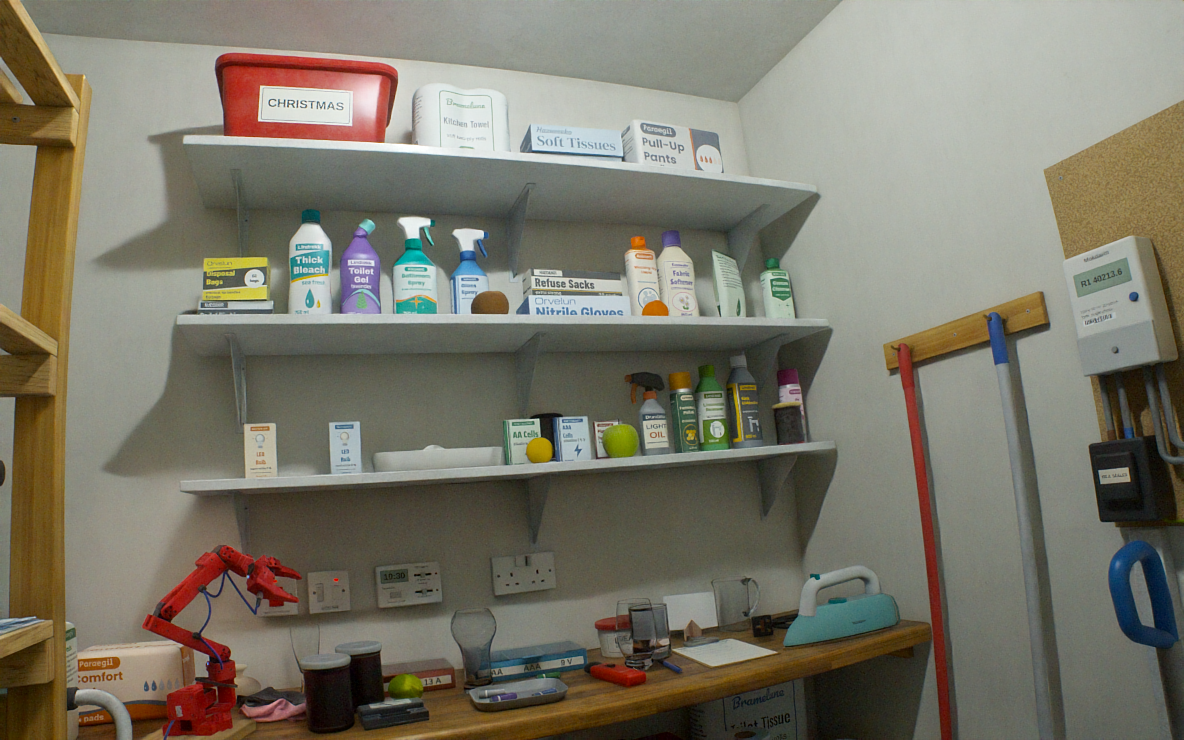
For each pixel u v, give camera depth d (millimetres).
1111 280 990
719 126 2059
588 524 1671
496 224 1738
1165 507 943
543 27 1673
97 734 1044
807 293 1831
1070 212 1107
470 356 1649
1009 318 1236
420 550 1520
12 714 612
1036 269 1192
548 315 1457
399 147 1370
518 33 1687
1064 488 1144
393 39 1649
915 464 1418
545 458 1491
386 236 1631
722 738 1438
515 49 1751
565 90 1890
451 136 1528
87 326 1351
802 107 1812
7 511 1230
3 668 603
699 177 1619
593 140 1653
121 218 1416
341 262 1443
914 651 1472
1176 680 876
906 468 1512
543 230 1781
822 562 1783
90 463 1305
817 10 1669
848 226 1672
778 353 1958
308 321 1280
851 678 1664
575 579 1632
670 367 1833
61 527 680
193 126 1510
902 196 1500
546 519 1637
